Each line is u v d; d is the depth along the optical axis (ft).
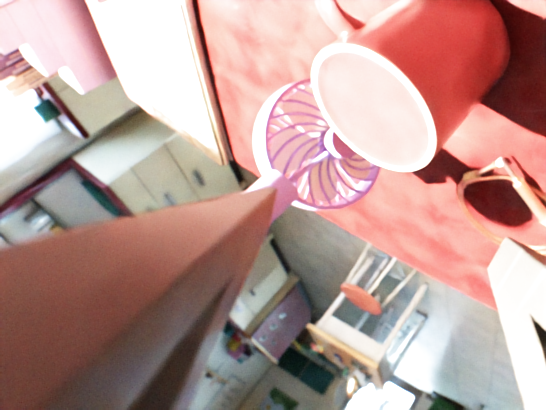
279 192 0.901
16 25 1.315
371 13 0.938
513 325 0.249
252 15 1.129
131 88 1.804
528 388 0.225
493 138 1.049
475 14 0.741
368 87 0.648
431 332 12.970
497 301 0.270
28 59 1.523
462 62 0.687
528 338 0.234
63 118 6.661
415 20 0.659
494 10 0.785
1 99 5.865
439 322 11.948
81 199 7.871
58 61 1.556
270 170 0.928
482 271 1.570
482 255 1.484
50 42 1.479
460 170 1.199
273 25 1.119
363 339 9.087
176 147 8.390
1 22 1.258
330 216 1.859
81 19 1.556
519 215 1.223
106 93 7.007
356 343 9.000
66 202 7.564
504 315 0.260
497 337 10.770
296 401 18.984
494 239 1.368
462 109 0.713
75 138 7.335
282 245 13.803
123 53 1.582
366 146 0.765
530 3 0.758
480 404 17.143
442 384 17.614
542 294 0.230
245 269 0.195
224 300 0.168
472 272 1.612
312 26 1.053
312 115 1.000
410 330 12.724
